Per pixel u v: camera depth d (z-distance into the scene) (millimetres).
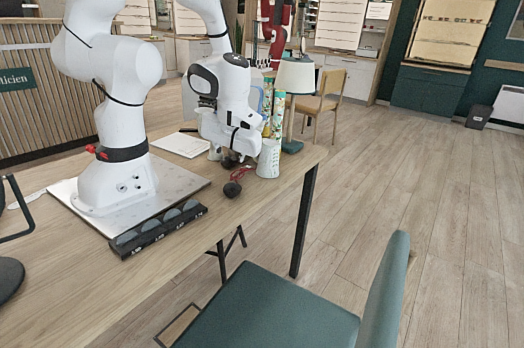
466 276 1547
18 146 2175
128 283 515
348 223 1894
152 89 4652
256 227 1796
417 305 1364
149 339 1136
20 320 438
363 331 491
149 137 1105
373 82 4348
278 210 1971
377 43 4472
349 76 4552
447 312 1339
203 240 628
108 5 546
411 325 1269
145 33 4739
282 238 1723
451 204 2185
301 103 2746
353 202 2121
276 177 898
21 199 465
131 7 4411
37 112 2224
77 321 445
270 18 2631
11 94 2035
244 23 5314
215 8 699
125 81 580
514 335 1249
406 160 2854
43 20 2022
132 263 556
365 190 2286
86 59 571
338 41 4765
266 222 1847
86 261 552
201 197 773
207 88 724
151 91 4537
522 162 3007
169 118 3472
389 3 4146
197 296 1327
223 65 684
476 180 2568
